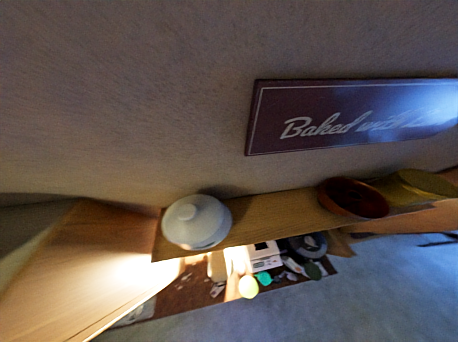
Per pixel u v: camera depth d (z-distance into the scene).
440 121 0.213
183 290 0.911
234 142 0.196
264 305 1.387
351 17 0.095
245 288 0.874
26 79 0.095
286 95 0.125
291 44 0.103
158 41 0.089
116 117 0.132
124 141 0.160
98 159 0.180
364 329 1.271
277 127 0.162
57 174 0.194
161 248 0.336
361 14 0.094
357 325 1.289
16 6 0.069
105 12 0.075
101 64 0.095
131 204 0.354
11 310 0.160
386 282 1.537
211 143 0.190
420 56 0.128
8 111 0.111
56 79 0.098
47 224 0.226
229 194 0.421
